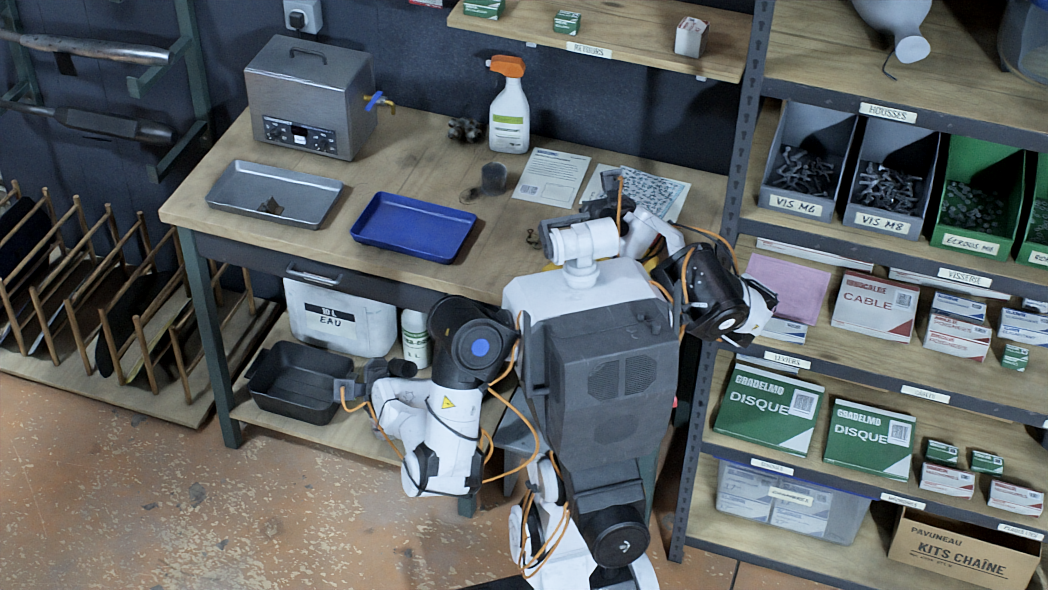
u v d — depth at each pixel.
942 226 2.509
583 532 2.328
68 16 3.597
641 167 3.219
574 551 2.744
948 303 2.867
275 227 3.034
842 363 2.787
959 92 2.356
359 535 3.483
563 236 2.166
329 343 3.745
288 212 3.071
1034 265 2.510
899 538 3.239
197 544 3.453
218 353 3.435
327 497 3.575
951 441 3.098
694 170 3.213
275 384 3.662
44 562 3.402
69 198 4.121
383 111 3.381
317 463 3.663
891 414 3.135
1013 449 3.081
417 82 3.338
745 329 2.435
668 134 3.182
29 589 3.339
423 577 3.387
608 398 2.124
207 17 3.430
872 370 2.773
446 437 2.199
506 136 3.214
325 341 3.745
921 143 2.679
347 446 3.504
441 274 2.921
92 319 4.013
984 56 2.446
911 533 3.211
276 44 3.196
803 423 3.111
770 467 3.067
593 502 2.307
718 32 2.829
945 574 3.264
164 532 3.480
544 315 2.160
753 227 2.621
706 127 3.131
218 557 3.424
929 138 2.665
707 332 2.246
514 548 2.781
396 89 3.376
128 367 3.865
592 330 2.122
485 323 2.113
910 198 2.646
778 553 3.311
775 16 2.540
